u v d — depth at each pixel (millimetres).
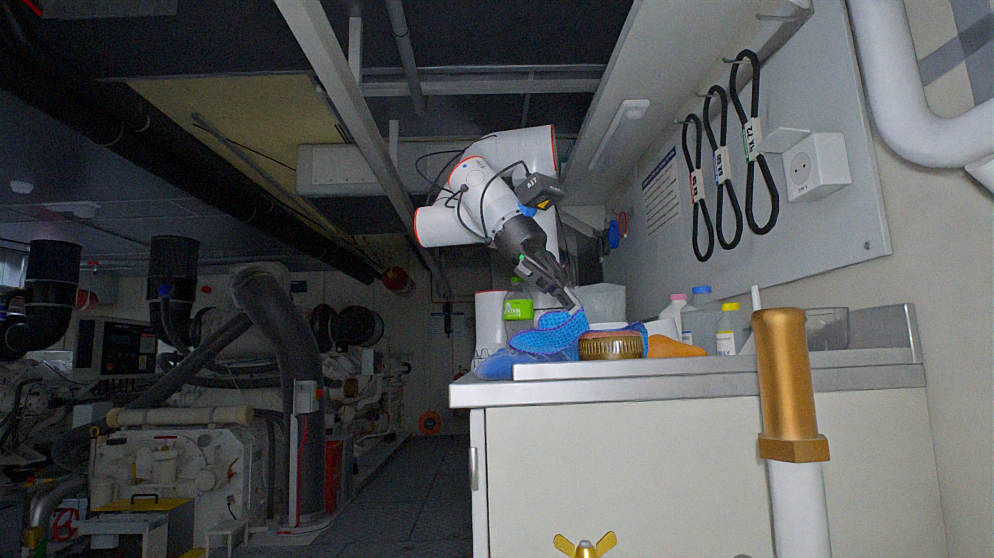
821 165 716
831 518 582
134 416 2505
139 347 4583
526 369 598
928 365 607
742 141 1017
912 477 593
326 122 2438
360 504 3053
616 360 604
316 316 3550
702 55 1122
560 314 719
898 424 603
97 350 4069
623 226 1903
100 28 1679
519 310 1010
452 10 1688
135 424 2515
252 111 2299
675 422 596
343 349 4440
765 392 480
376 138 1975
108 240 4409
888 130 493
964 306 556
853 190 712
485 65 2017
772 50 889
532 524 572
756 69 885
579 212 2216
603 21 1770
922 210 609
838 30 726
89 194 3254
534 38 1855
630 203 1804
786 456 450
